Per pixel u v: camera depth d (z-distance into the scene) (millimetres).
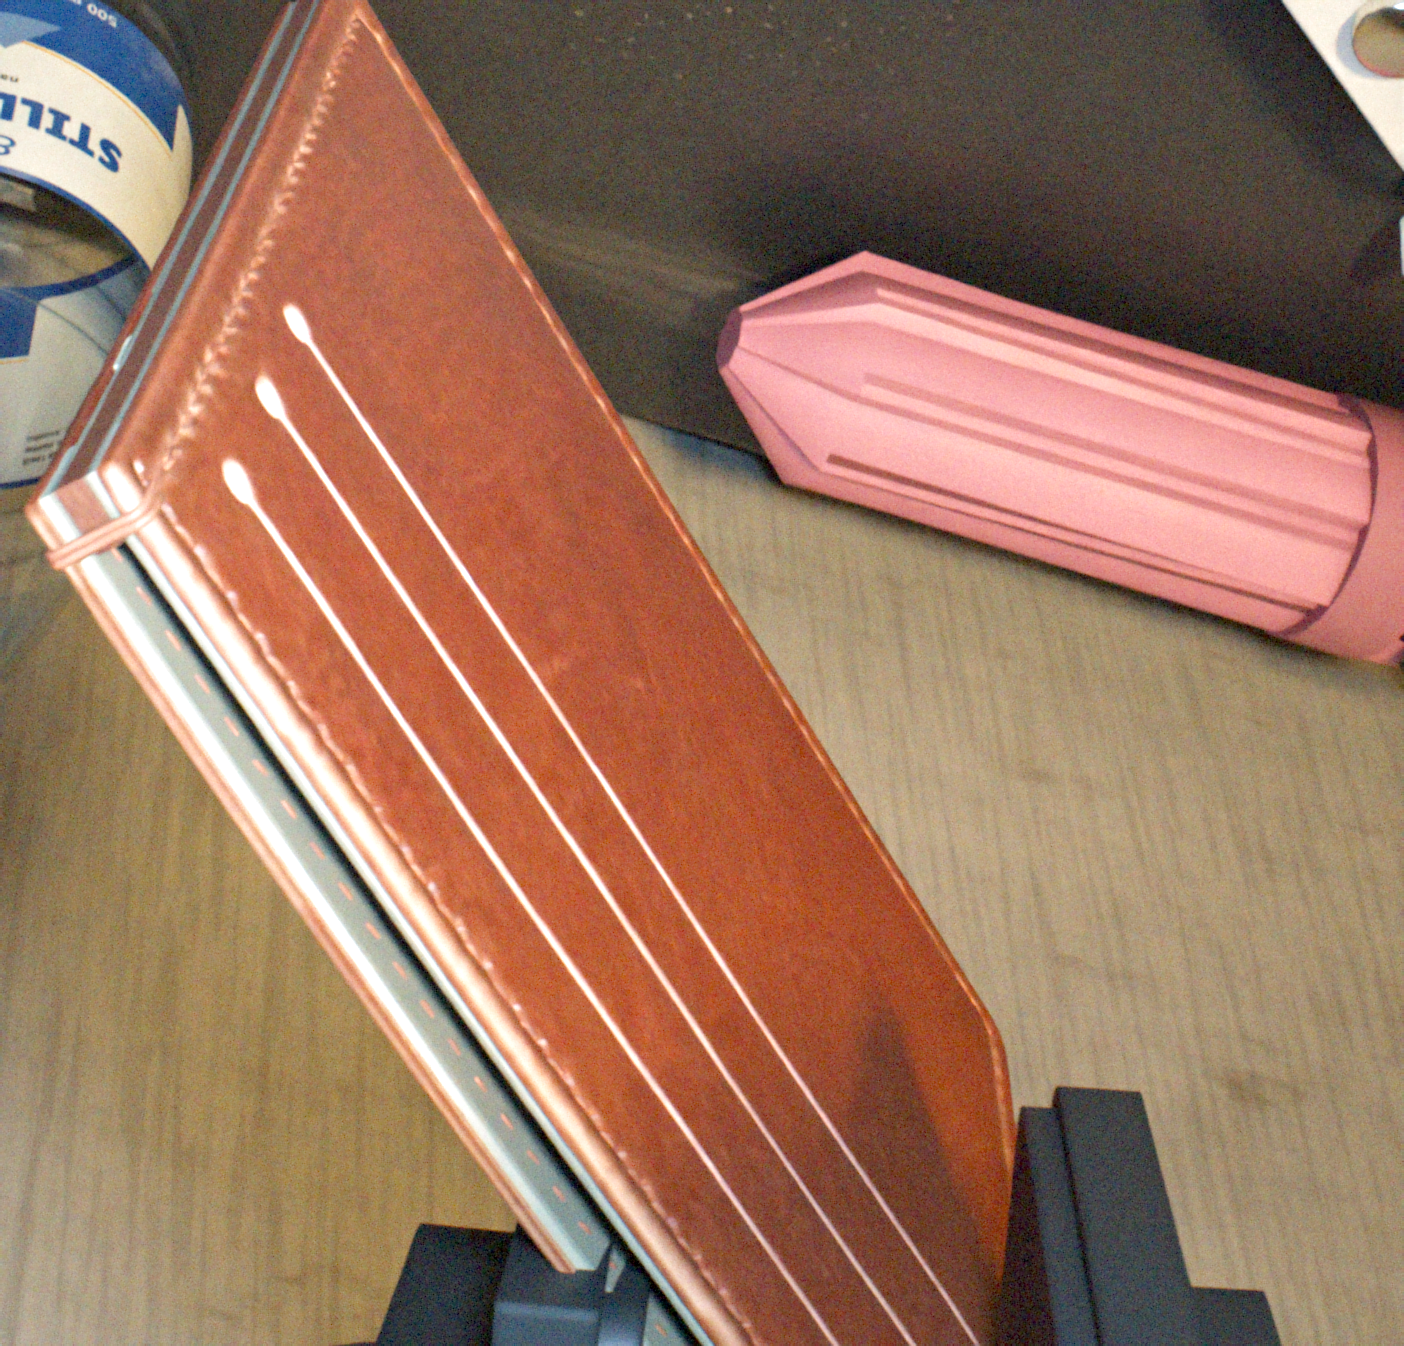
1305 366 628
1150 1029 575
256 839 135
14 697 505
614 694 180
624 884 164
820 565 639
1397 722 694
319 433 155
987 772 612
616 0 557
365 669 145
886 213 593
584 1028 148
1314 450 597
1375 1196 568
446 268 192
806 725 224
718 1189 153
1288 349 625
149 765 508
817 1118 176
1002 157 588
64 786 495
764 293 602
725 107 574
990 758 616
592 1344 139
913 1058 203
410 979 141
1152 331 618
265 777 137
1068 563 595
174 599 132
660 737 185
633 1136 146
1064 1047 561
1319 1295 540
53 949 468
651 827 174
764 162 583
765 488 650
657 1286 150
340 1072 477
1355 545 596
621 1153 144
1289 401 603
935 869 582
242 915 493
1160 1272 149
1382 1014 611
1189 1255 533
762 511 644
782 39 566
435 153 204
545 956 148
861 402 564
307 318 163
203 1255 438
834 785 223
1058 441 575
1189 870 618
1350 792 665
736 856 188
